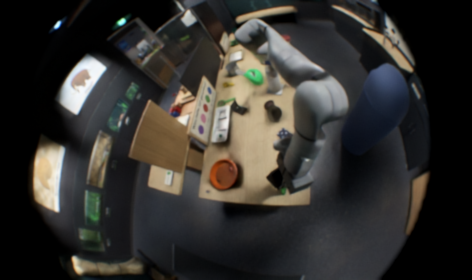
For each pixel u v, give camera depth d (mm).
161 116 658
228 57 1384
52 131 652
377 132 487
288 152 262
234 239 1226
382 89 290
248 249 1108
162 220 1775
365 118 570
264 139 779
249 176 736
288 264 835
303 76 179
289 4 1827
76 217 878
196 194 1683
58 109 750
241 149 825
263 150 756
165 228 1688
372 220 520
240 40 288
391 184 485
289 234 1002
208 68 1142
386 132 403
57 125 771
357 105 666
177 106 1299
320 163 1133
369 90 430
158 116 639
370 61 769
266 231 1124
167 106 3006
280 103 817
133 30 7700
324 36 1655
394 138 580
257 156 760
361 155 884
